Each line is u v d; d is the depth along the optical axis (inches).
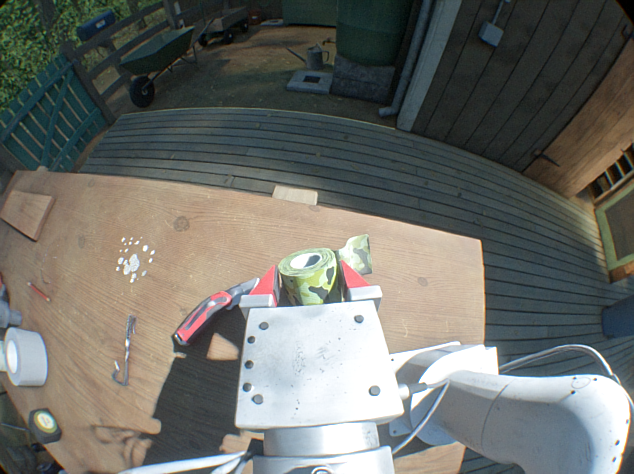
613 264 39.26
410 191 52.96
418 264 13.32
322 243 13.79
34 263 12.01
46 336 9.48
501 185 56.41
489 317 39.86
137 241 13.48
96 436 7.08
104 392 8.84
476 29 27.93
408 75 48.70
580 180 46.03
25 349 6.73
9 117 19.89
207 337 11.25
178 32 66.04
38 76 24.40
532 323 38.33
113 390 9.05
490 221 50.27
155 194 15.20
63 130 44.93
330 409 3.84
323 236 13.98
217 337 11.29
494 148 56.07
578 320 36.75
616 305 29.50
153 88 68.76
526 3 15.41
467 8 24.42
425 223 49.43
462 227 49.20
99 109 57.69
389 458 2.86
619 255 36.43
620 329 24.15
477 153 60.71
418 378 8.19
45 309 10.43
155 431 8.38
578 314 38.48
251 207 14.75
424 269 13.19
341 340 5.22
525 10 17.06
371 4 36.62
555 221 51.85
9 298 9.74
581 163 40.48
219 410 9.53
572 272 43.76
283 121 62.81
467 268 13.22
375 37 45.38
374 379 4.31
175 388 9.81
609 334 29.49
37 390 6.99
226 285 12.56
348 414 3.72
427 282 12.84
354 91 66.55
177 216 14.40
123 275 12.43
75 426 6.87
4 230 13.31
